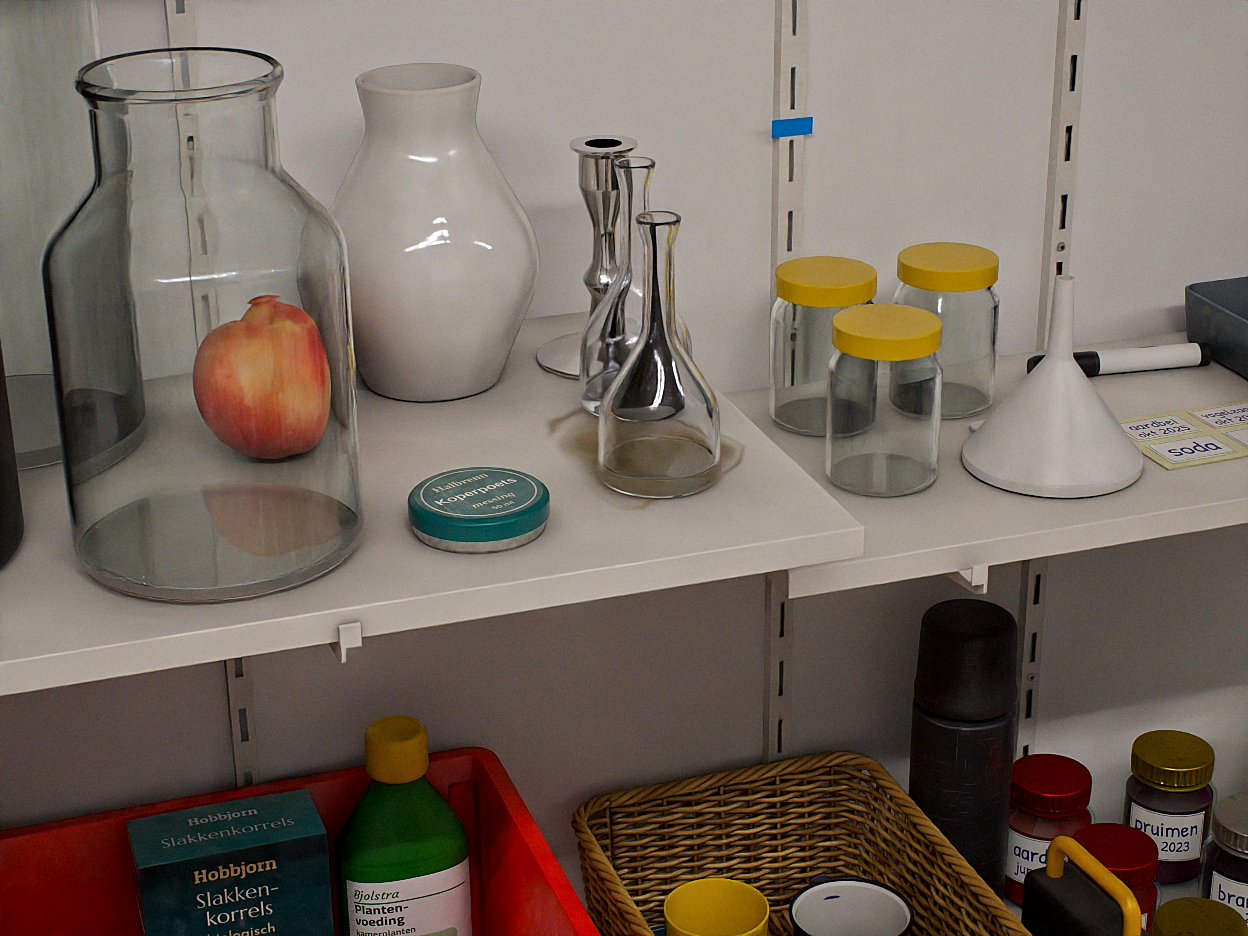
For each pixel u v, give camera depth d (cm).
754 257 153.4
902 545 131.3
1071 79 156.5
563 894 140.6
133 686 149.9
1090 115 158.1
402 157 128.2
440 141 128.3
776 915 170.0
